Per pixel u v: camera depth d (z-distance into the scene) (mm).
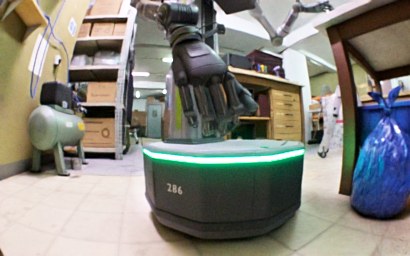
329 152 1860
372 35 505
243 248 350
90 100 1705
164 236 412
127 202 635
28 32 541
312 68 4998
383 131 325
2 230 118
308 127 3700
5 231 127
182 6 303
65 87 962
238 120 296
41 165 930
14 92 564
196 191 367
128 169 1289
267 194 357
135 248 331
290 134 2118
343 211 412
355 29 460
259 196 357
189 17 317
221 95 266
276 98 2058
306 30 2977
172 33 307
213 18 750
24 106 707
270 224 354
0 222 137
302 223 423
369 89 1939
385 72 825
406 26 251
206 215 357
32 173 697
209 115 265
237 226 350
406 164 211
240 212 356
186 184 382
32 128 665
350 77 542
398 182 223
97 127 1714
